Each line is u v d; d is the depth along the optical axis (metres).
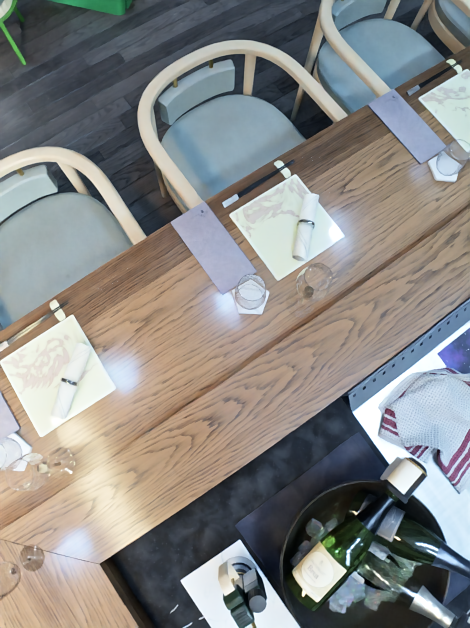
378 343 1.048
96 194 2.022
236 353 1.087
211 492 1.037
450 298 1.075
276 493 1.036
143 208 2.005
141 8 2.298
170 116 1.505
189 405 1.013
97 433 1.040
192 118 1.605
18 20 2.286
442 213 1.180
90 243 1.485
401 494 0.842
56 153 1.318
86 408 1.054
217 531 1.015
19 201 1.442
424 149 1.221
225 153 1.568
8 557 0.928
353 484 0.945
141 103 1.361
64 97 2.155
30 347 1.076
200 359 1.084
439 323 1.068
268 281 1.131
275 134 1.588
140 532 0.945
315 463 1.053
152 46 2.231
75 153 1.319
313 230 1.152
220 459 0.985
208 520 1.021
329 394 1.020
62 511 0.954
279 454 1.058
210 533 1.014
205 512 1.025
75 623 0.897
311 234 1.121
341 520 1.006
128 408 1.055
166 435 0.997
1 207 1.409
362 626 0.897
